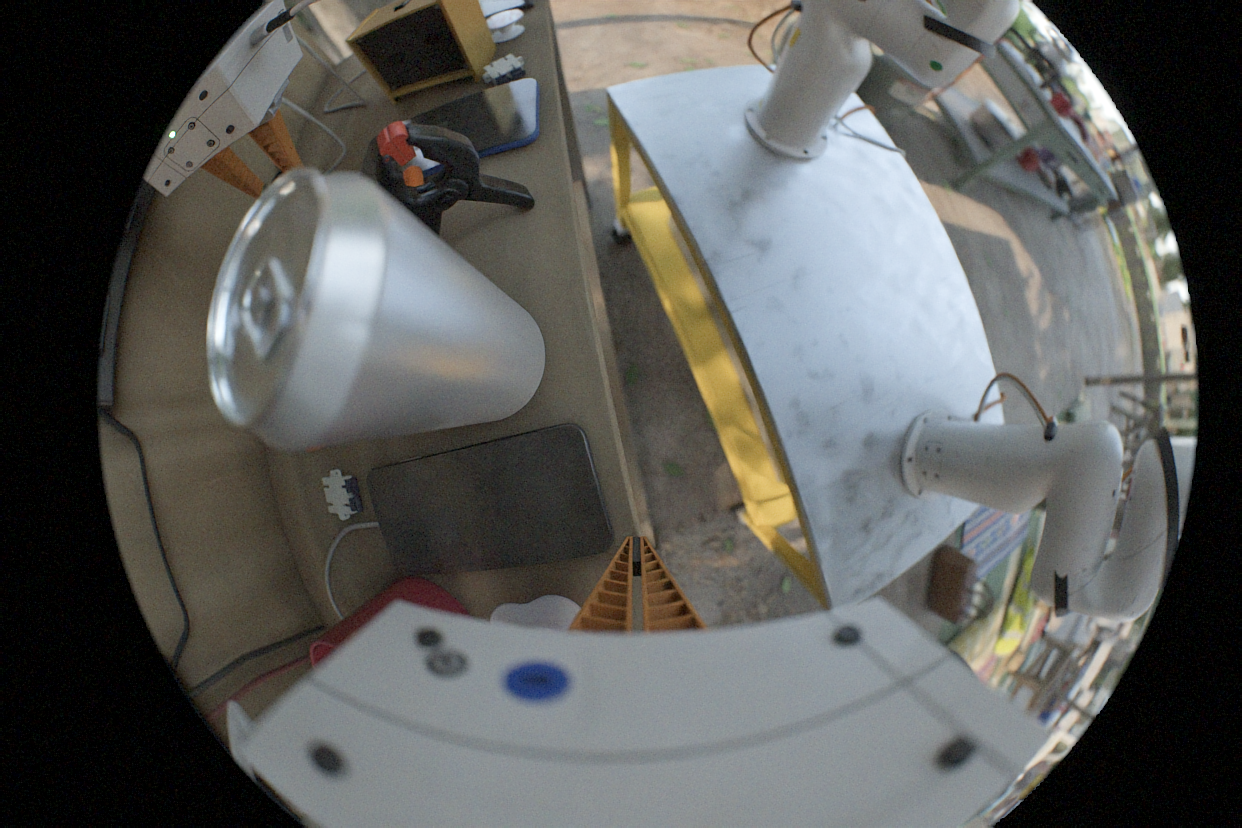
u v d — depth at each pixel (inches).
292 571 6.96
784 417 15.31
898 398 15.53
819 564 15.50
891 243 15.62
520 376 5.93
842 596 15.38
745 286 15.30
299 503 7.35
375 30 3.77
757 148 15.41
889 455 15.49
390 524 7.15
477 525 7.24
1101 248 43.85
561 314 7.69
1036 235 40.46
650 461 37.00
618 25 37.31
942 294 15.72
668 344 37.14
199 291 3.95
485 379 4.53
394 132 3.38
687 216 15.24
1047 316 40.14
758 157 15.40
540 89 7.70
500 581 7.59
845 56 7.95
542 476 7.30
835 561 15.36
